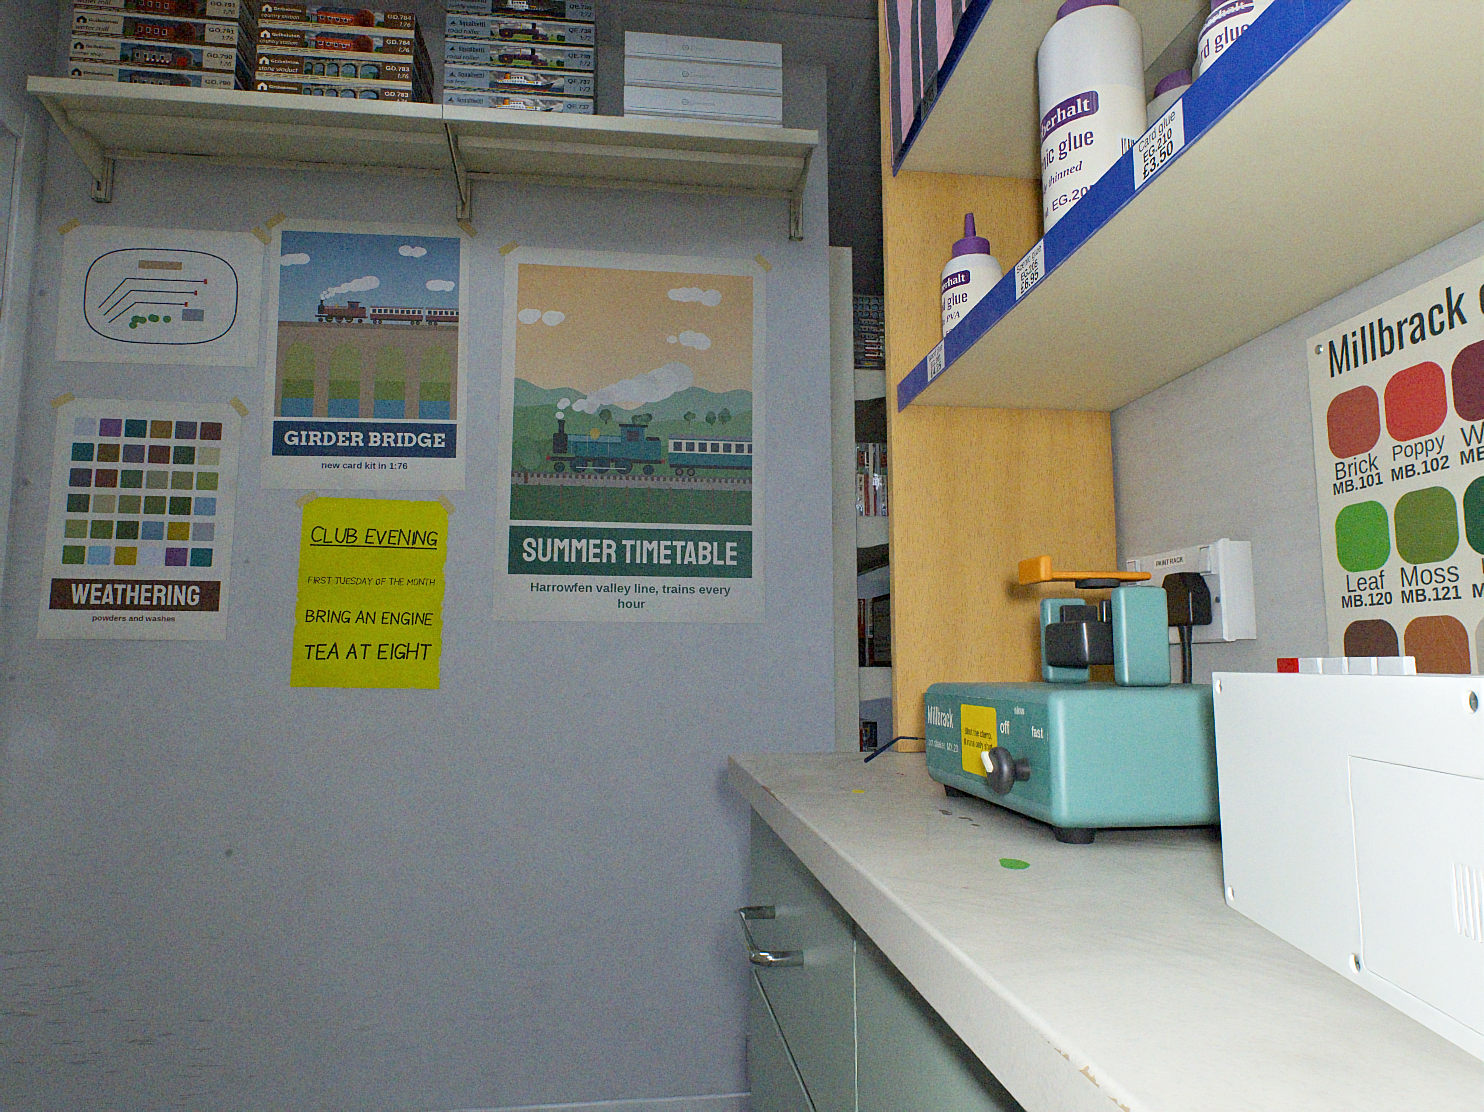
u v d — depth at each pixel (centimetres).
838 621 216.6
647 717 200.4
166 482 193.6
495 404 204.0
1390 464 63.1
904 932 34.2
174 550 192.3
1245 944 29.6
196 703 189.6
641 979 194.2
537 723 197.5
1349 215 56.2
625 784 198.3
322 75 184.7
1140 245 60.2
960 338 79.1
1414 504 61.2
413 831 192.0
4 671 185.9
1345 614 66.9
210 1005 183.7
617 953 194.2
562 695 198.7
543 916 193.2
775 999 74.5
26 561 188.7
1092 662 54.1
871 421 267.0
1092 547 98.2
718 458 208.6
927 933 31.8
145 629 189.9
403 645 195.8
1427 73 42.7
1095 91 64.2
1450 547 58.5
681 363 210.1
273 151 198.6
